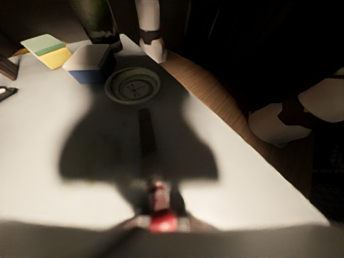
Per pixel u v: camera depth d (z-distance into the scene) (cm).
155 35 40.8
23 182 8.5
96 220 7.6
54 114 12.6
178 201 8.6
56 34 63.7
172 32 110.7
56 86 15.3
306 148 30.2
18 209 7.5
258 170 10.3
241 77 179.8
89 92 15.0
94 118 12.6
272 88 168.5
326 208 43.6
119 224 5.2
